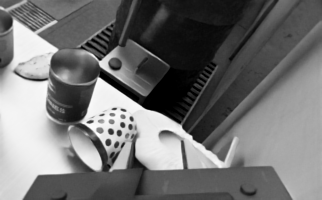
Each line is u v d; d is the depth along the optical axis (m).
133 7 0.988
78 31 1.886
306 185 0.315
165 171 0.128
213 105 0.765
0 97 0.491
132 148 0.182
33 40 0.590
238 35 2.568
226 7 1.177
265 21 1.805
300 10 0.533
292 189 0.335
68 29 1.865
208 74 1.955
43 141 0.473
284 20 0.560
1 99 0.490
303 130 0.403
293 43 0.575
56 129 0.493
